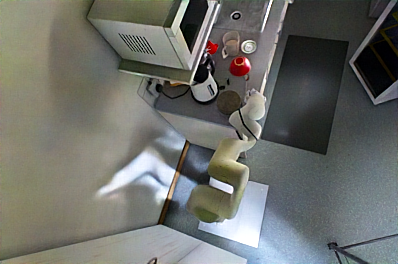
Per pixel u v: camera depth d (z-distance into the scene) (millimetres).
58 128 870
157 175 1821
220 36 1529
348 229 1827
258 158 2139
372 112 2035
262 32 1467
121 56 1062
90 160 1073
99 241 1191
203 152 2274
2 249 781
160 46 869
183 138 2167
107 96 1074
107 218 1319
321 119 2109
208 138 1841
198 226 2085
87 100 968
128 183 1440
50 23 745
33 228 875
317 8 2450
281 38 2443
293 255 1859
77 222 1094
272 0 1520
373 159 1928
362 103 2075
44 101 791
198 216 820
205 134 1737
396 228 1761
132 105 1277
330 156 2008
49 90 799
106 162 1187
